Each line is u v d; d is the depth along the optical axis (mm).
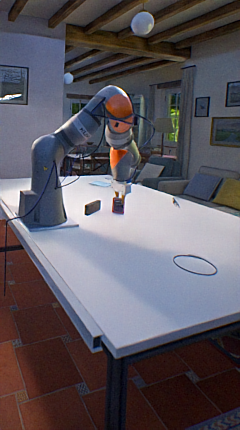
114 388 636
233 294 835
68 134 1335
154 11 3225
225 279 917
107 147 7733
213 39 4080
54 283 881
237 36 3744
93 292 820
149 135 6487
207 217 1558
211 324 720
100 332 665
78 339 1693
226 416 1279
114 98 1226
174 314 735
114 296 804
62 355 1570
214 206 3322
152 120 6449
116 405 638
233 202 3157
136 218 1506
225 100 3889
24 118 3573
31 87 3575
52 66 3650
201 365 1545
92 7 3181
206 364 1553
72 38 3743
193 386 1420
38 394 1342
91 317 717
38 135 3654
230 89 3816
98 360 1546
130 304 769
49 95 3665
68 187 2212
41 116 3649
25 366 1491
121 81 7705
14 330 1747
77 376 1444
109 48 4074
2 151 3508
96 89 8453
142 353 662
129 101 1220
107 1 3013
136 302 779
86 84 8327
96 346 662
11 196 1880
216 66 4028
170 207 1735
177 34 3652
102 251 1094
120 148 1404
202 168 3868
